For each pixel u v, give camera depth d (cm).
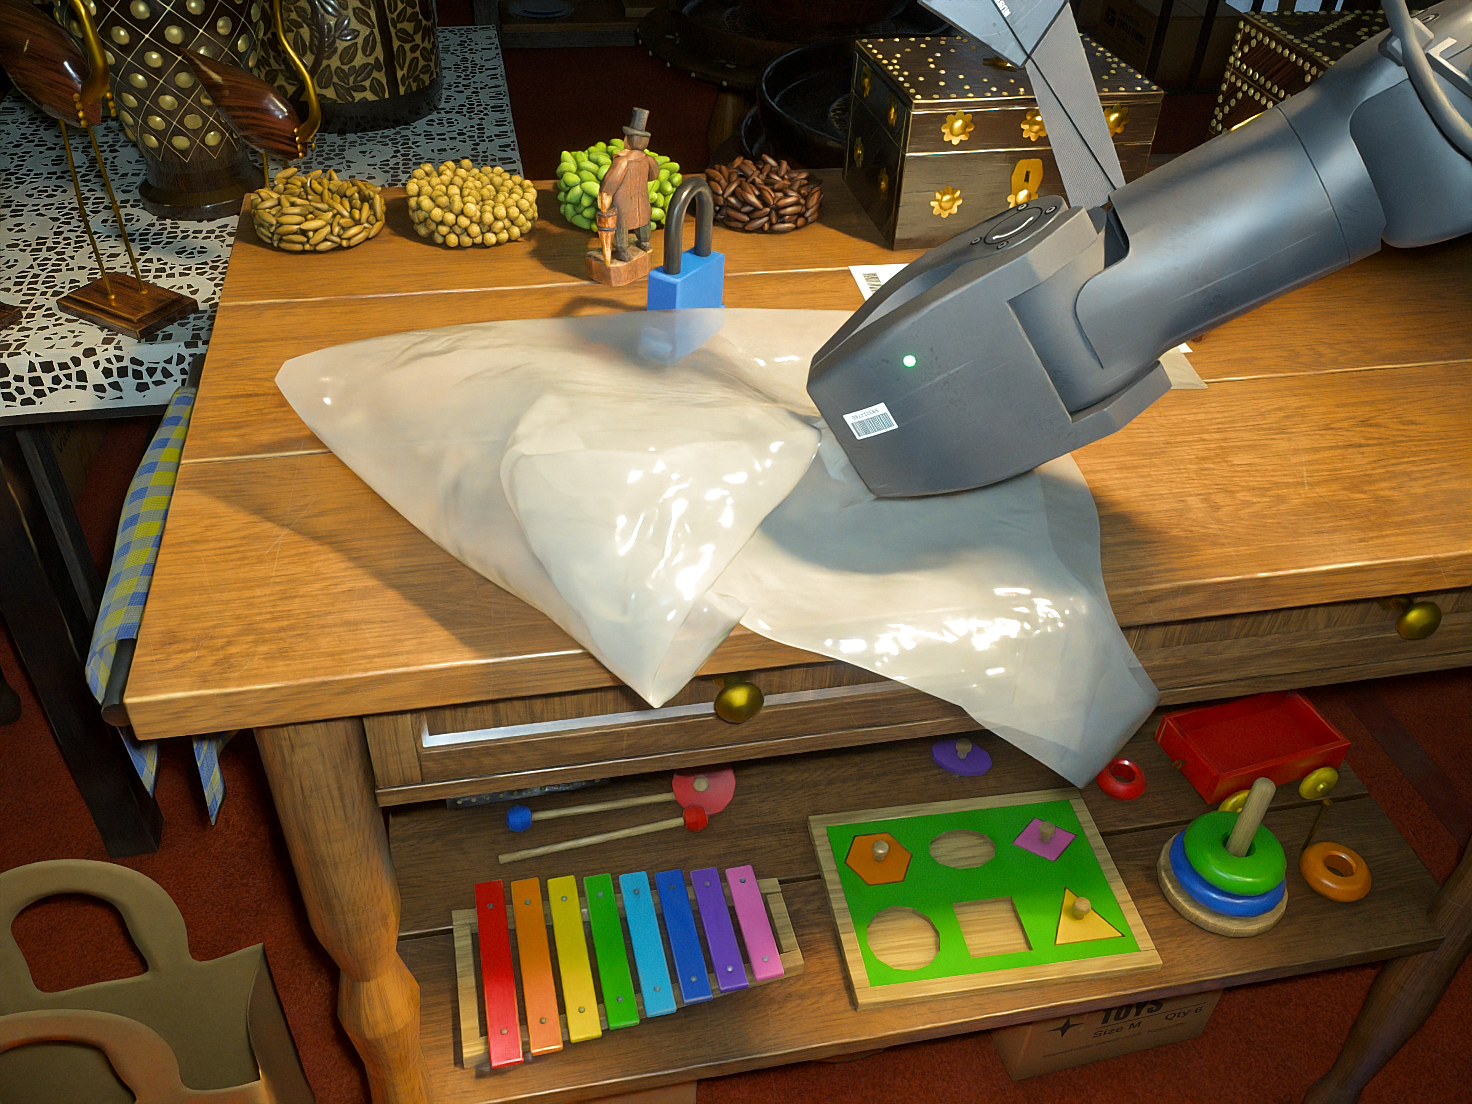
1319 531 60.1
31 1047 97.1
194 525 57.2
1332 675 70.7
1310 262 44.9
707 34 162.1
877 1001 86.2
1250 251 44.7
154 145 107.6
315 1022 118.7
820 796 101.4
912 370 48.3
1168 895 94.4
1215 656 67.6
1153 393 48.6
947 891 93.5
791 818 99.5
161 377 95.3
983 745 106.4
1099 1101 115.6
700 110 313.2
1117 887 94.3
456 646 51.6
